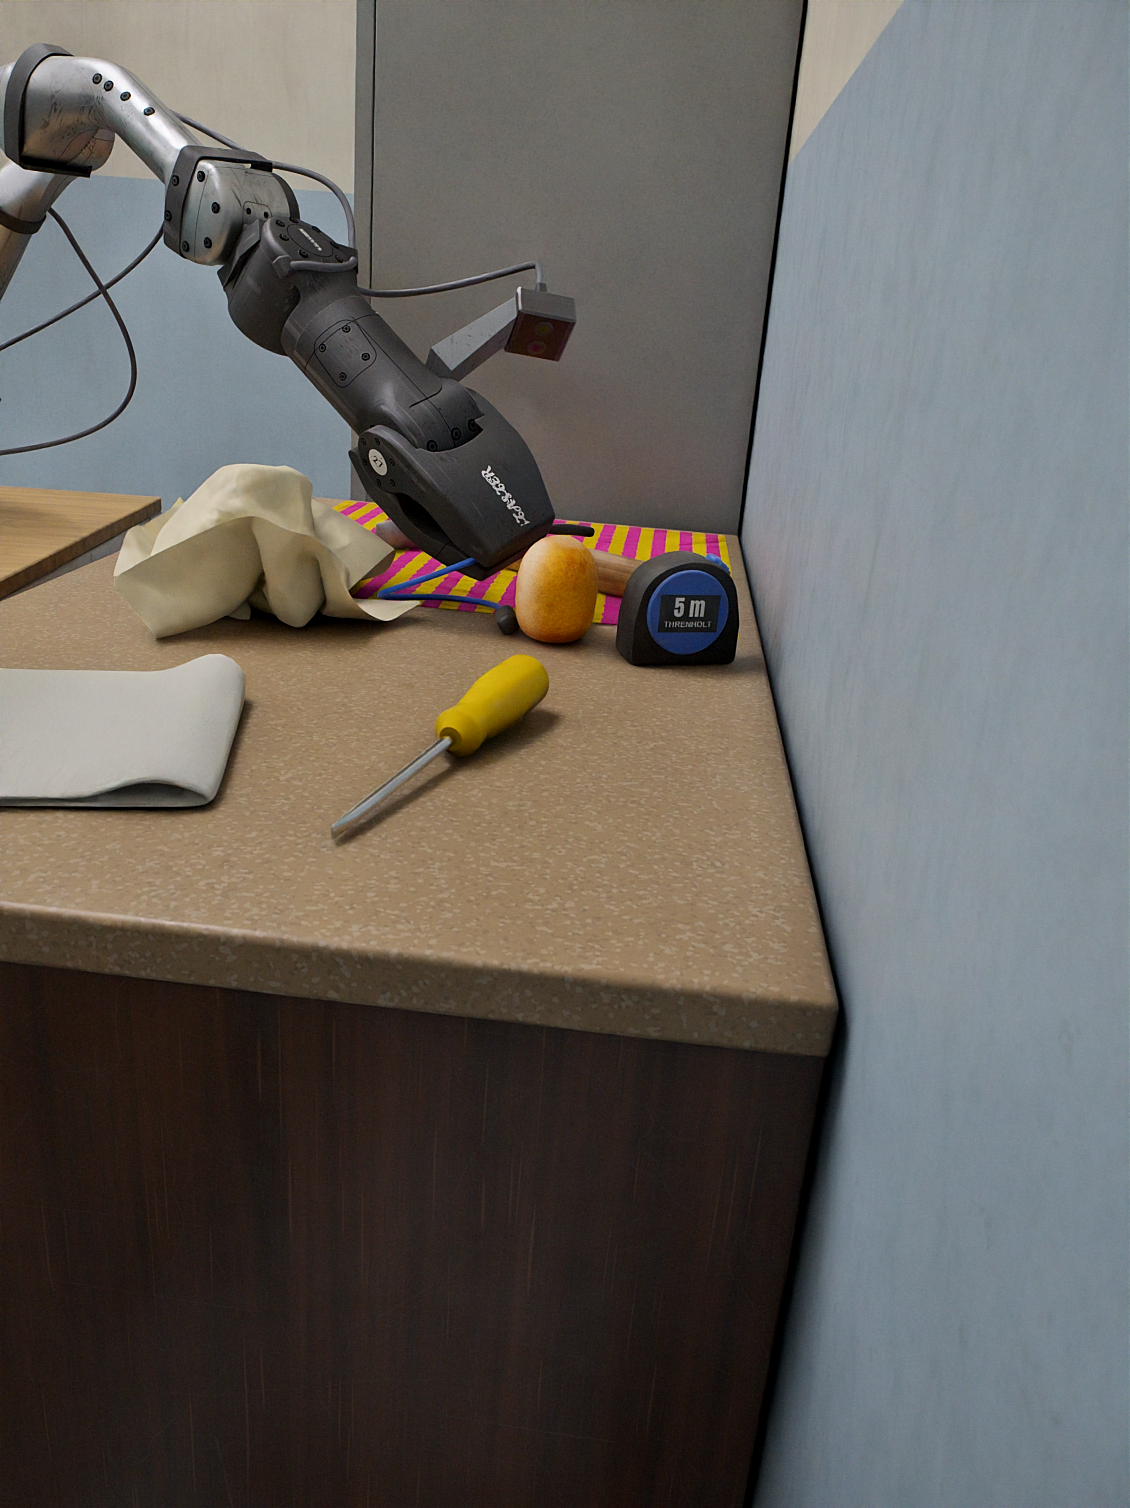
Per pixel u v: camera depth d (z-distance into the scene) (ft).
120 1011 1.420
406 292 2.872
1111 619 0.676
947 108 1.289
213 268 6.320
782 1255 1.452
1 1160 1.519
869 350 1.662
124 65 6.018
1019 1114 0.742
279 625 2.528
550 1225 1.470
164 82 6.028
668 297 3.805
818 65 2.933
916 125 1.470
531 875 1.525
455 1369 1.569
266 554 2.364
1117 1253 0.582
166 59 5.991
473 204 3.764
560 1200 1.455
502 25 3.583
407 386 2.547
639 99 3.617
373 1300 1.540
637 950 1.368
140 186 6.212
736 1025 1.316
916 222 1.404
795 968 1.356
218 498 2.439
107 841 1.525
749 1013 1.309
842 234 2.105
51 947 1.367
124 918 1.352
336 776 1.781
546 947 1.359
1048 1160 0.685
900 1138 1.032
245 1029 1.412
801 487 2.346
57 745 1.733
